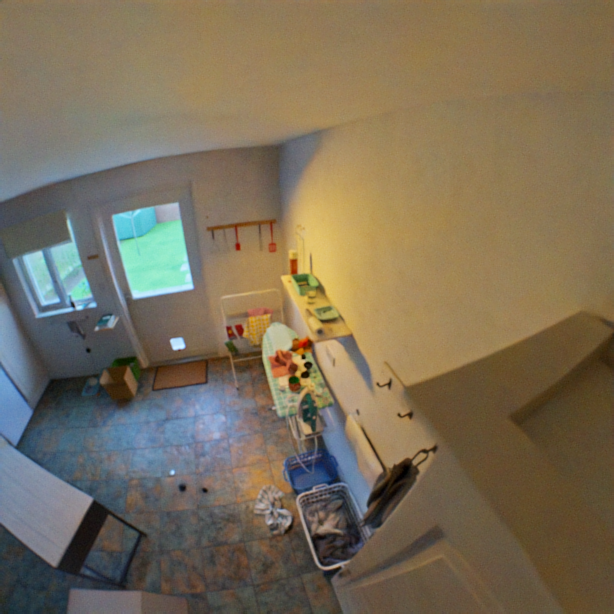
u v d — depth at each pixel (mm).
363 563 471
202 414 2486
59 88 229
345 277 1324
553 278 359
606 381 228
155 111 530
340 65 353
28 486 896
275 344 2109
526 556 78
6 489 820
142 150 1263
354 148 985
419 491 245
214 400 2662
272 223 2688
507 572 114
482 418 168
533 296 407
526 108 314
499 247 471
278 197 2587
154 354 3097
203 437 2245
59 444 1855
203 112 651
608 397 205
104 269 2320
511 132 364
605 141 209
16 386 1912
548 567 69
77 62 185
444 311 679
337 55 310
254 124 991
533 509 100
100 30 145
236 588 1132
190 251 2652
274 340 2152
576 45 127
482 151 446
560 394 228
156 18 158
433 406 184
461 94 413
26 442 1748
